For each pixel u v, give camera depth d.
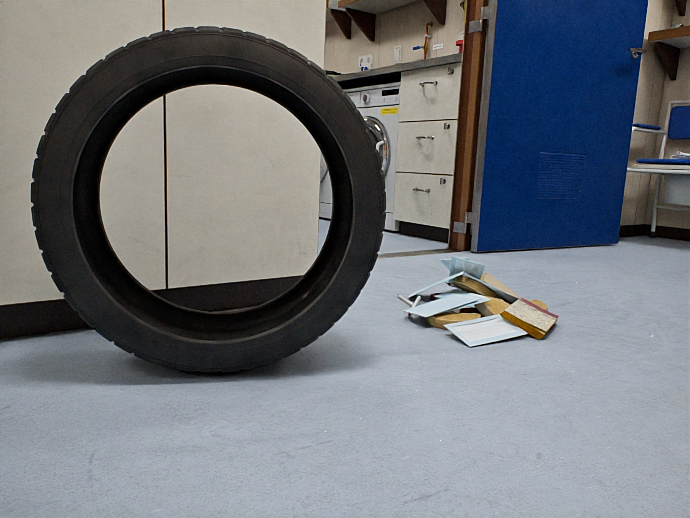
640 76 3.318
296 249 1.475
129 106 1.056
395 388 0.978
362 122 0.962
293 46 1.374
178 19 1.202
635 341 1.315
